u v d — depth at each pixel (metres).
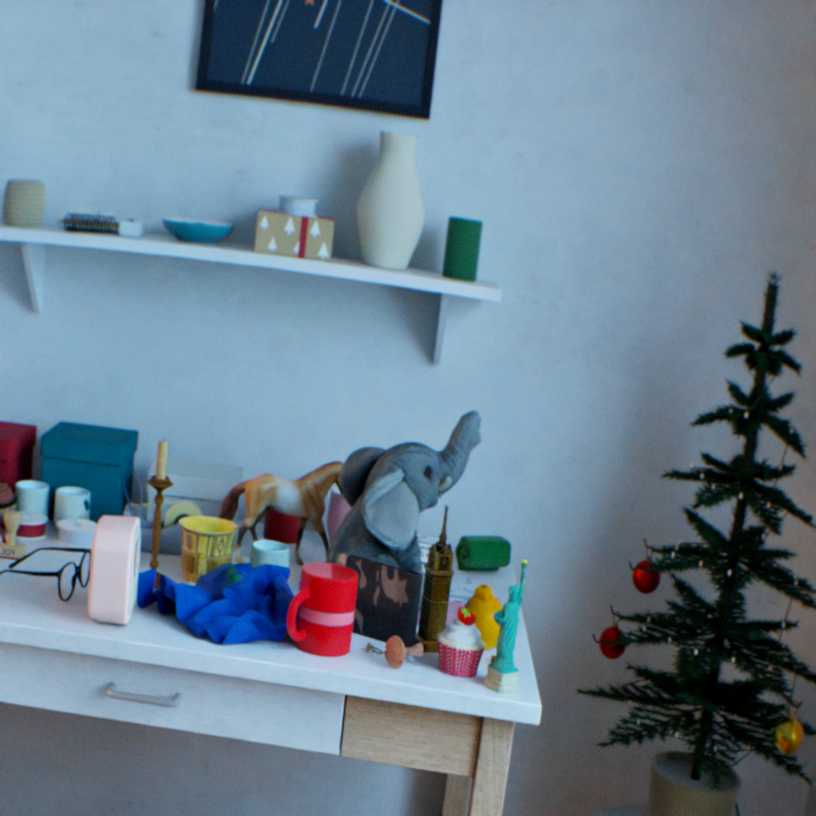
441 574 2.037
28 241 2.303
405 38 2.321
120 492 2.434
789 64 2.298
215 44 2.341
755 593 2.595
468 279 2.348
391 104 2.354
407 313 2.483
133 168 2.429
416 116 2.358
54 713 2.746
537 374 2.502
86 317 2.515
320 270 2.296
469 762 2.002
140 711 2.006
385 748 2.003
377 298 2.478
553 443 2.537
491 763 1.992
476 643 1.982
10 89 2.392
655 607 2.615
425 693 1.936
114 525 1.955
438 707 1.941
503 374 2.506
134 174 2.433
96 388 2.553
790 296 2.426
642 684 2.661
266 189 2.430
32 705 2.013
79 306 2.509
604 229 2.416
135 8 2.340
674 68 2.319
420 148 2.394
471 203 2.418
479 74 2.347
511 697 1.945
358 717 1.992
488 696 1.935
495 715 1.940
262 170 2.420
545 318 2.471
